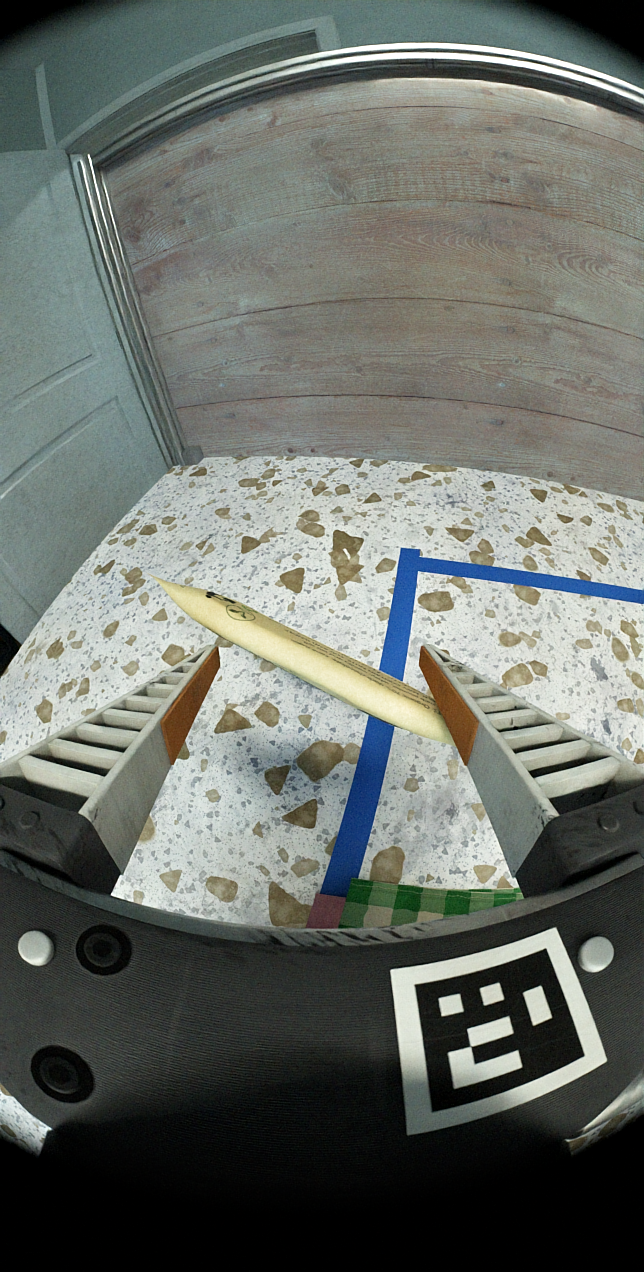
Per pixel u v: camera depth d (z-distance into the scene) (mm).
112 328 1086
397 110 135
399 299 341
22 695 328
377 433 501
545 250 221
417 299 334
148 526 509
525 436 415
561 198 158
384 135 170
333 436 529
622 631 269
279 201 270
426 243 274
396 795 227
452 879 176
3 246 501
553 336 299
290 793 240
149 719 88
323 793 236
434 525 412
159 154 212
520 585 332
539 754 66
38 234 586
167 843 219
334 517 449
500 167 160
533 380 353
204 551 444
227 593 388
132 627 375
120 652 353
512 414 401
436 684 120
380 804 224
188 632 359
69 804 63
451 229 249
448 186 205
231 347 456
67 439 1073
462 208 222
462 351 365
